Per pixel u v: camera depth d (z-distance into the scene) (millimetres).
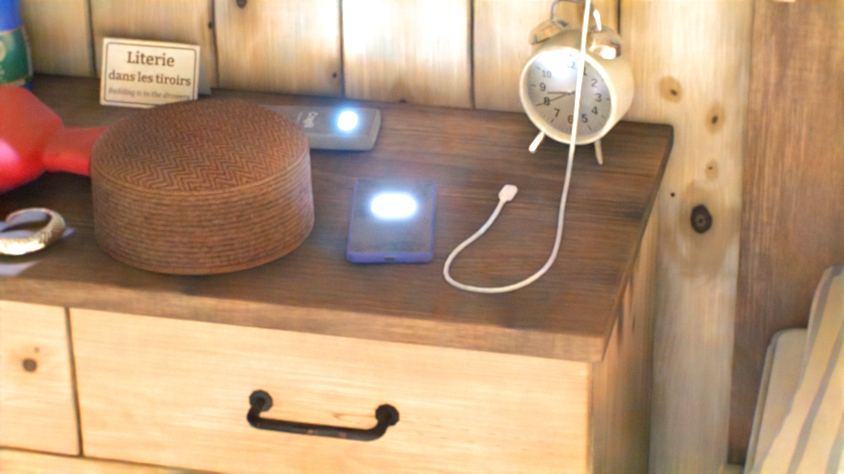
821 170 2014
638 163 1970
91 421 1850
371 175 1953
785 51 1971
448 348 1734
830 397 1713
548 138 2024
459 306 1725
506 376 1733
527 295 1740
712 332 2149
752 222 2054
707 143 2060
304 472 1821
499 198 1906
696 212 2095
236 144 1787
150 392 1822
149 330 1794
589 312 1713
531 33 1948
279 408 1798
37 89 2149
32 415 1862
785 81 1984
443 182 1938
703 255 2114
